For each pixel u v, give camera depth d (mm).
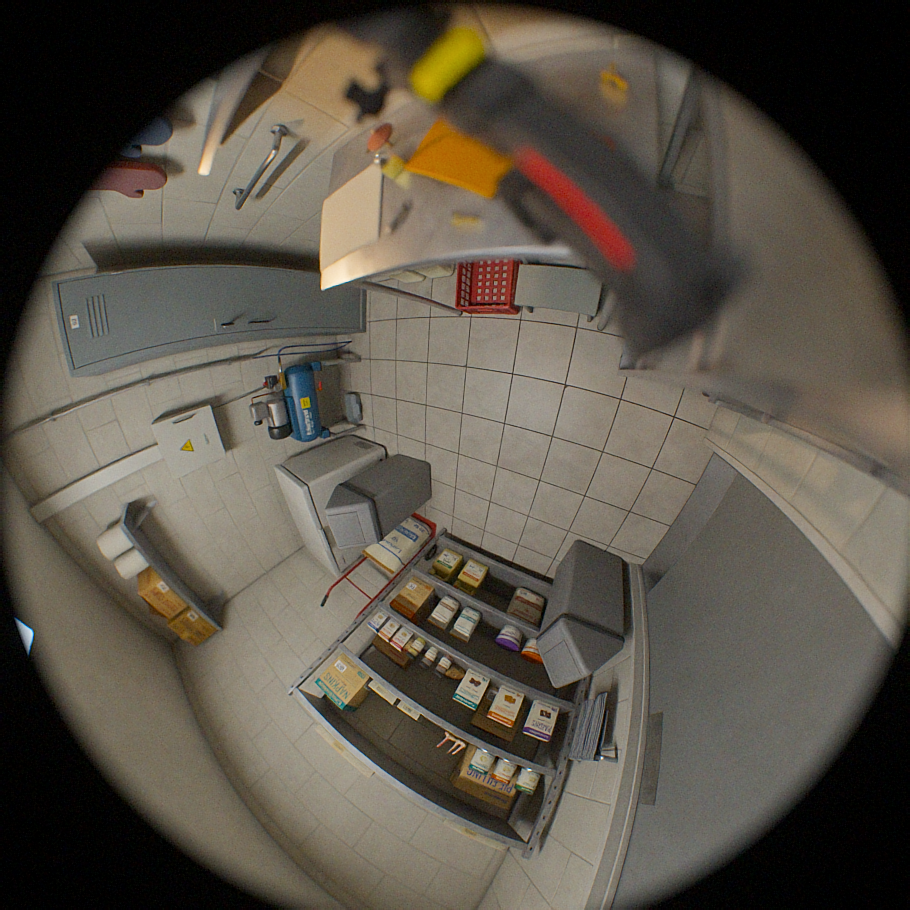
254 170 228
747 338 152
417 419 1654
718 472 719
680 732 314
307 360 1564
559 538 1476
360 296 1342
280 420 1320
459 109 55
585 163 62
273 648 1158
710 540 662
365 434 2038
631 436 1005
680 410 824
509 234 279
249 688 849
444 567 1726
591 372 984
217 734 497
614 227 82
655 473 1002
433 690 1171
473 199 265
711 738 209
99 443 393
